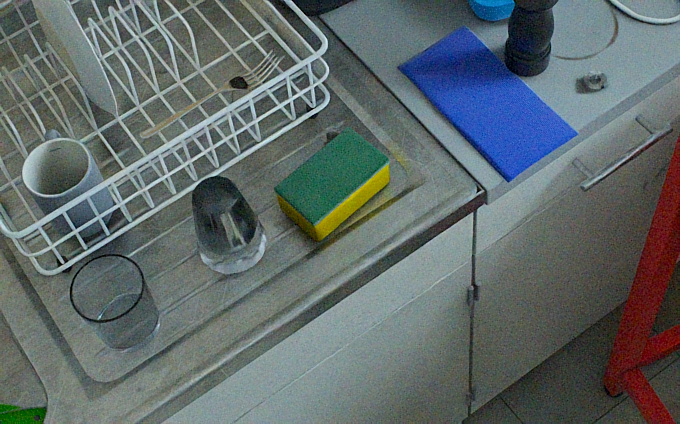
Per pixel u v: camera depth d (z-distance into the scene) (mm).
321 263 1175
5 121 1337
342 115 1288
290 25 1272
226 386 1198
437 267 1321
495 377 1803
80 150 1165
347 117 1286
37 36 1400
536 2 1179
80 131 1316
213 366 1120
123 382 1123
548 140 1226
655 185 1600
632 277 1876
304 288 1160
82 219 1167
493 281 1473
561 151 1247
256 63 1346
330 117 1289
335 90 1308
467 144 1239
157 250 1213
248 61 1349
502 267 1456
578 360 2034
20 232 1092
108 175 1276
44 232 1211
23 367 1325
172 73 1317
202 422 1227
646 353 1883
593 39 1302
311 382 1337
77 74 1201
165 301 1177
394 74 1305
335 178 1180
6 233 1093
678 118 1460
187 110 1273
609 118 1264
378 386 1492
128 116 1318
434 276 1335
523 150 1222
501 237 1383
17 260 1225
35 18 1411
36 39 1397
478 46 1312
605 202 1521
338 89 1306
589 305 1838
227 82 1287
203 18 1362
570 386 2008
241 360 1137
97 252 1220
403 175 1233
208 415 1223
